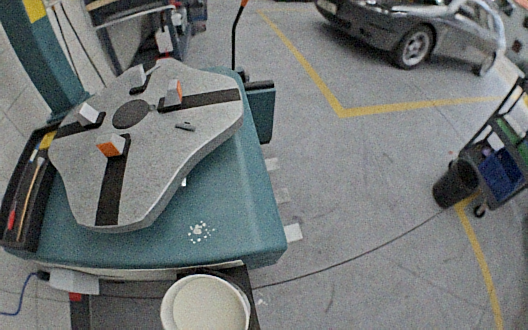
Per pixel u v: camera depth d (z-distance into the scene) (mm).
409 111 1492
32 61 347
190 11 2149
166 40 1488
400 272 724
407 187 1029
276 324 630
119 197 271
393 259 773
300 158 1175
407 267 734
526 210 730
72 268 300
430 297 603
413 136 1301
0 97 333
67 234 288
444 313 520
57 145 337
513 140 575
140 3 1023
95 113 375
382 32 1631
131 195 276
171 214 344
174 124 373
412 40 1767
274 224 371
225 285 317
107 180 289
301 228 912
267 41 2248
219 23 2755
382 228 885
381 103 1538
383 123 1380
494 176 716
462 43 1703
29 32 282
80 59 876
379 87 1698
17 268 285
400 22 1490
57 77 434
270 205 399
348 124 1361
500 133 625
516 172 678
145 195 277
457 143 1261
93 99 442
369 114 1439
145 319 597
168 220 336
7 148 372
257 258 371
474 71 2377
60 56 437
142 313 613
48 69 395
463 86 1985
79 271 333
